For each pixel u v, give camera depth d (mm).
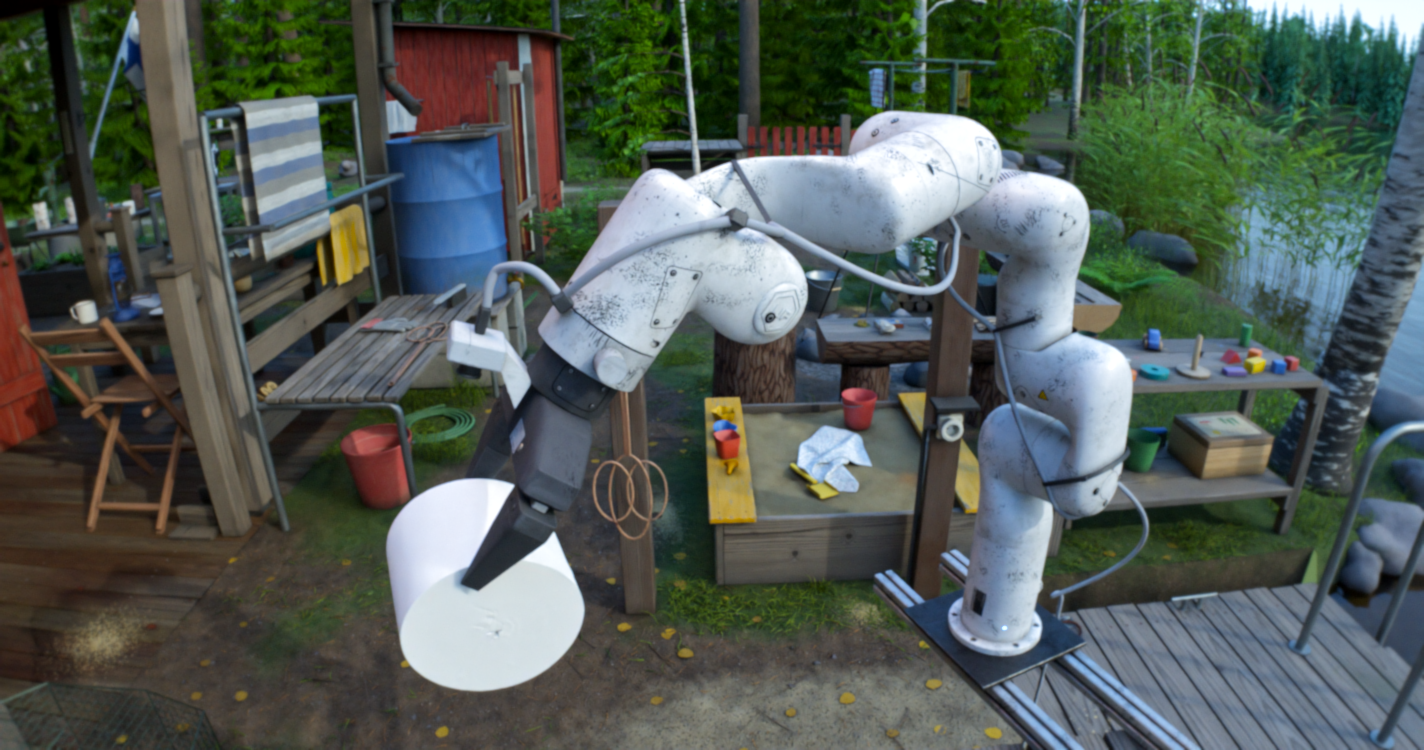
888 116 713
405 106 4018
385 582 2526
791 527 2450
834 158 613
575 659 2198
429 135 3730
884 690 2052
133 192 7906
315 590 2466
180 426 2919
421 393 4060
